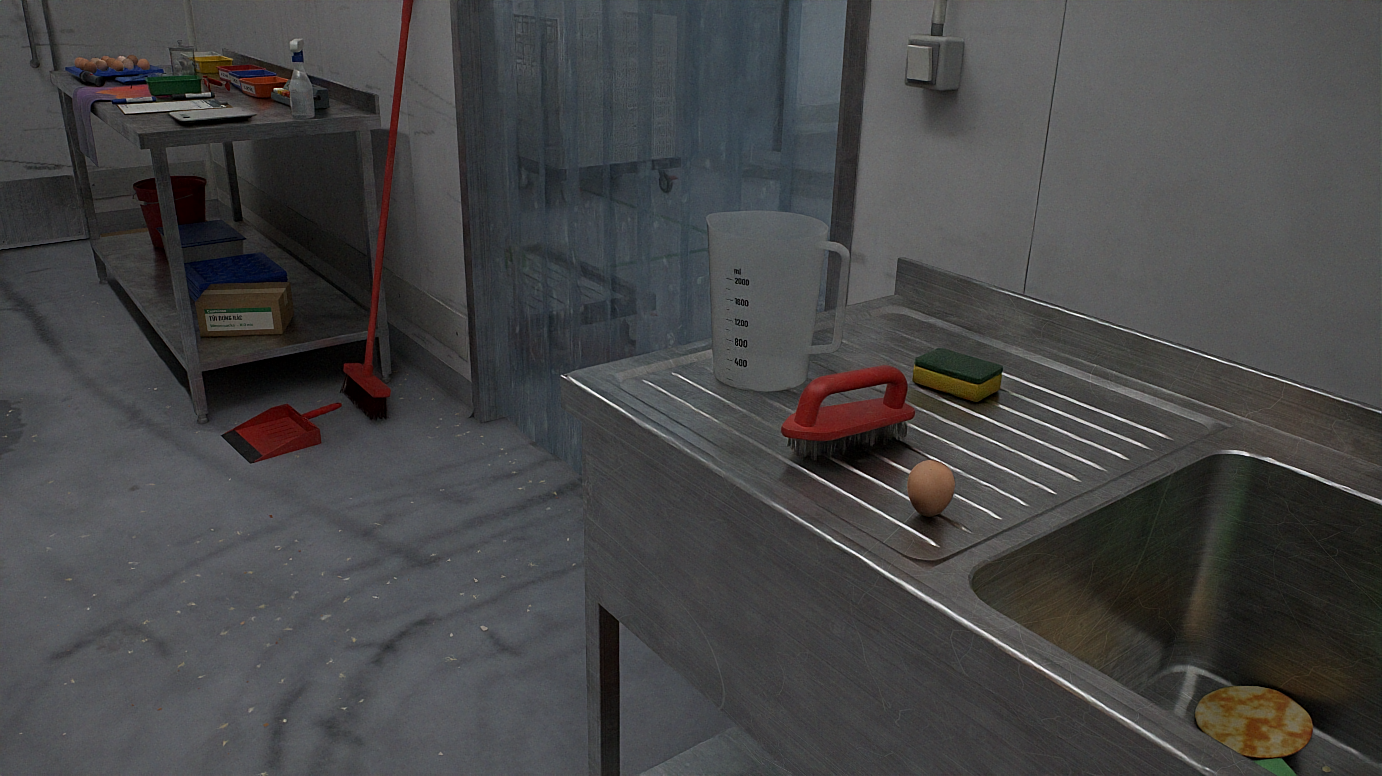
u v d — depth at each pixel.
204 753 1.930
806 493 1.058
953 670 0.877
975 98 1.554
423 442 3.165
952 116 1.596
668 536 1.203
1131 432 1.212
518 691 2.121
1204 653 1.238
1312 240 1.215
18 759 1.897
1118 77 1.366
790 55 7.573
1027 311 1.461
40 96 4.852
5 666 2.140
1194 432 1.216
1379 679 1.085
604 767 1.537
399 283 3.610
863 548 0.949
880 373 1.138
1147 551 1.128
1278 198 1.236
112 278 4.604
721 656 1.166
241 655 2.201
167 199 2.977
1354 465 1.130
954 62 1.546
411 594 2.427
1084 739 0.772
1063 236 1.485
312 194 4.207
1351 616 1.098
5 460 2.985
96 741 1.949
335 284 4.202
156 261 4.165
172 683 2.110
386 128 3.427
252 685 2.113
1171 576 1.184
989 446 1.169
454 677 2.156
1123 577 1.110
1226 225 1.293
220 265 3.768
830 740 1.036
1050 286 1.520
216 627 2.288
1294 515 1.129
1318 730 1.145
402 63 3.086
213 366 3.209
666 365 1.365
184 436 3.161
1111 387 1.334
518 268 4.183
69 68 4.050
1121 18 1.345
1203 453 1.150
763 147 8.011
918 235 1.701
